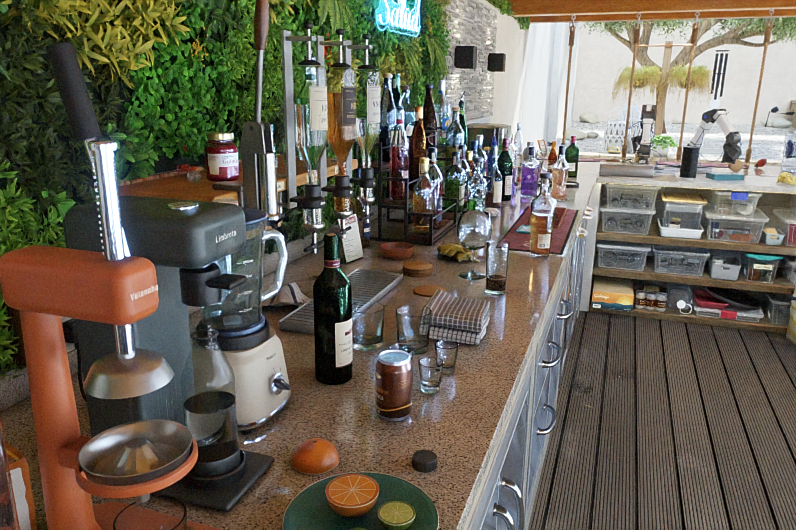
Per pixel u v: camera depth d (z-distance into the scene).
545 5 5.222
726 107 11.456
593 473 2.592
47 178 1.158
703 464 2.663
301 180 1.587
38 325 0.703
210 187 1.370
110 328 0.876
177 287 0.944
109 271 0.635
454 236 2.526
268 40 1.815
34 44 1.144
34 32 1.112
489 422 1.138
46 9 1.131
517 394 1.595
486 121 4.902
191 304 0.865
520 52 6.074
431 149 2.439
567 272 2.875
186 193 1.294
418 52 3.116
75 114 0.676
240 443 1.065
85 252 0.686
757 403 3.178
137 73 1.389
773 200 4.329
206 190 1.332
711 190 4.440
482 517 1.251
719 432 2.909
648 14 5.790
